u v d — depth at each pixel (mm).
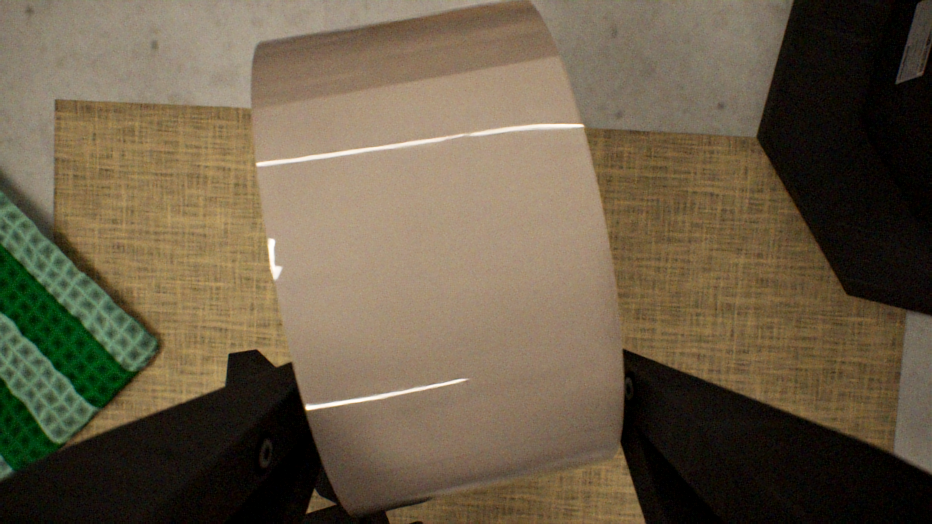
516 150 109
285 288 105
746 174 342
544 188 108
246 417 102
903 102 297
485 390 113
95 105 344
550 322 110
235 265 350
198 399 108
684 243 345
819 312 347
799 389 351
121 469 84
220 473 90
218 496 90
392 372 109
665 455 113
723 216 344
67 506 75
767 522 81
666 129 342
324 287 106
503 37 120
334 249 106
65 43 343
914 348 350
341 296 106
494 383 112
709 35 338
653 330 349
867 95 328
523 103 112
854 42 327
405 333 108
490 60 116
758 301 347
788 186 337
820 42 327
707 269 346
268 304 351
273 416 107
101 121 345
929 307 337
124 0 341
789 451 90
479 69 115
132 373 347
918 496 77
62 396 346
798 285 346
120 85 344
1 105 346
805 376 350
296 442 118
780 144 331
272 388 115
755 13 337
